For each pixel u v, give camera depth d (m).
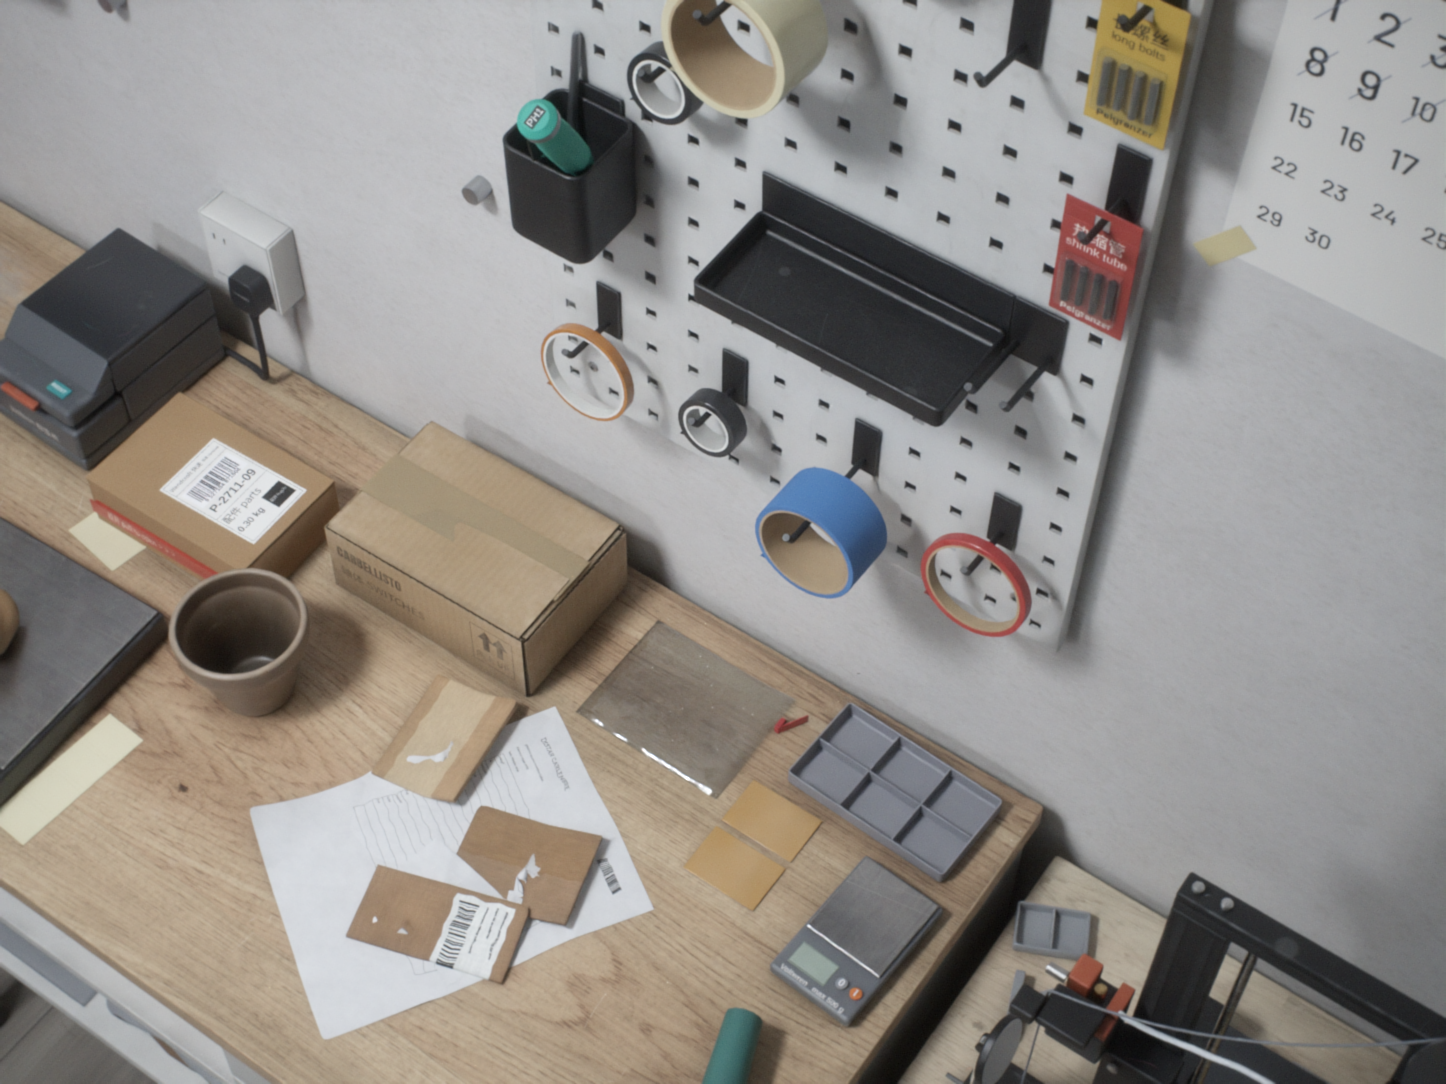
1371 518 1.443
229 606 1.919
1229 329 1.405
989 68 1.347
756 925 1.817
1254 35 1.240
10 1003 2.630
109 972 2.066
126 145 2.098
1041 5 1.284
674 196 1.616
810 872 1.847
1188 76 1.261
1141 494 1.564
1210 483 1.513
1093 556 1.644
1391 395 1.360
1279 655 1.592
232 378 2.163
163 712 1.932
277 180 1.976
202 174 2.049
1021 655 1.786
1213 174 1.326
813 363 1.500
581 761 1.908
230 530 1.974
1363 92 1.221
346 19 1.748
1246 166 1.306
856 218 1.507
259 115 1.921
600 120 1.596
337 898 1.826
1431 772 1.579
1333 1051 1.822
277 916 1.816
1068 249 1.370
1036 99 1.341
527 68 1.653
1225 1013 1.511
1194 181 1.339
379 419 2.166
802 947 1.787
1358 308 1.328
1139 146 1.317
